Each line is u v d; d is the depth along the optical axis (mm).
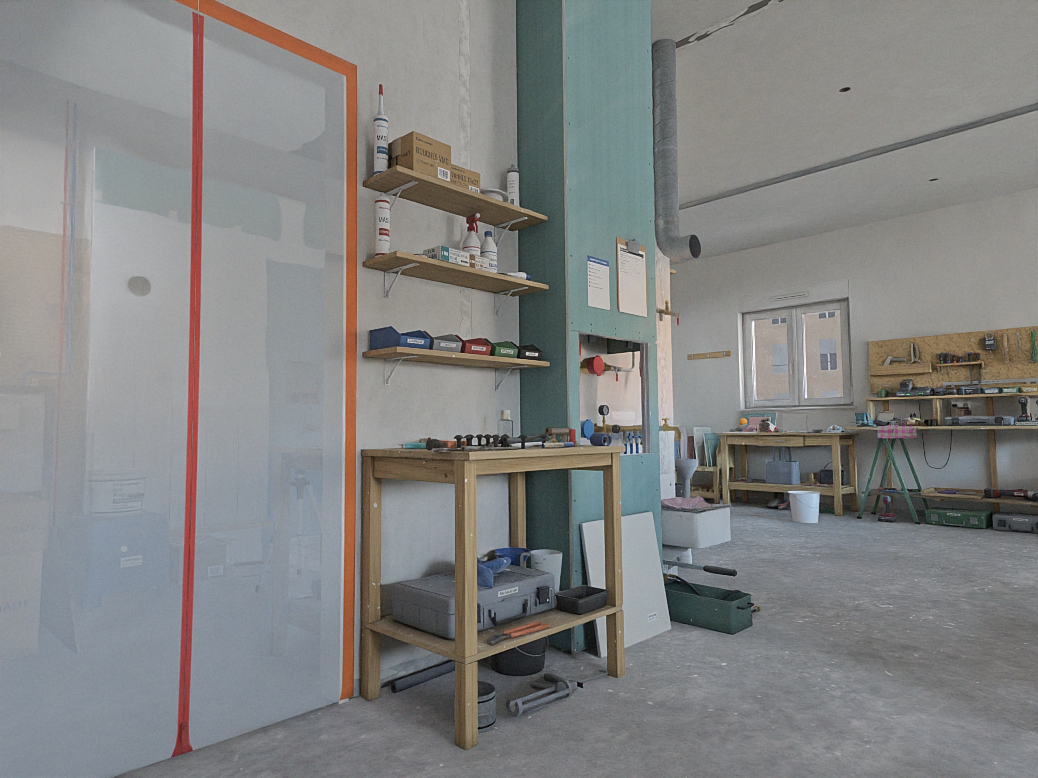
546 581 2234
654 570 2827
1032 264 5844
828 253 7029
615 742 1819
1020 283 5895
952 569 4005
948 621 2946
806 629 2821
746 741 1825
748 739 1837
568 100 2657
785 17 3365
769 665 2398
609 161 2840
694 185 5630
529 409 2719
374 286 2274
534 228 2740
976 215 6140
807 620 2951
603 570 2587
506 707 1974
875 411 6596
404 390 2341
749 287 7624
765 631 2792
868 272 6749
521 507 2654
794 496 5974
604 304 2760
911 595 3390
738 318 7713
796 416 7172
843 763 1712
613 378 3248
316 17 2172
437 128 2517
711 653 2523
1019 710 2041
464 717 1788
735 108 4294
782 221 6651
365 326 2240
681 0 3216
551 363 2644
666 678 2275
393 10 2398
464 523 1819
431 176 2233
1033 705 2079
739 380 7663
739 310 7685
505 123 2788
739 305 7687
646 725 1920
